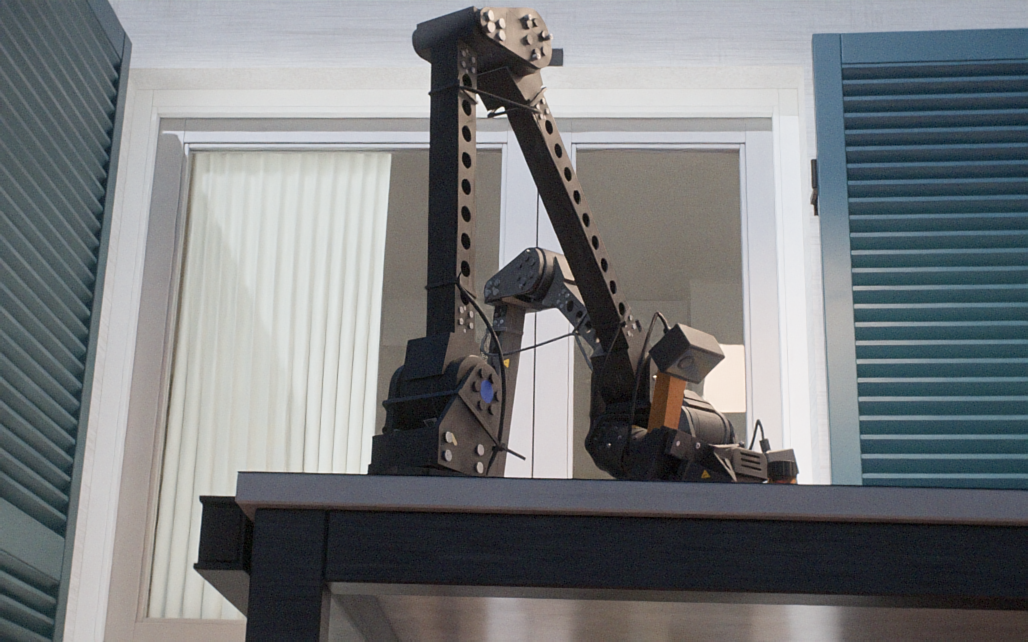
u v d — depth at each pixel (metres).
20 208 2.697
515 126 1.640
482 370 1.414
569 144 3.348
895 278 2.995
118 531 3.128
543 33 1.610
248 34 3.339
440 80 1.521
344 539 0.888
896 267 3.012
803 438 3.077
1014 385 2.898
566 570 0.879
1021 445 2.864
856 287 2.987
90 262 3.053
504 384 1.404
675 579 0.876
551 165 1.644
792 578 0.875
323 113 3.380
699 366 1.666
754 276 3.225
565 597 0.907
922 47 3.133
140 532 3.125
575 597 0.906
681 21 3.288
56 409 2.855
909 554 0.878
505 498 0.883
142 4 3.378
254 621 0.874
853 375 2.927
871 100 3.112
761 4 3.290
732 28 3.275
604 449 1.682
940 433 2.898
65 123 2.897
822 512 0.876
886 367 2.936
